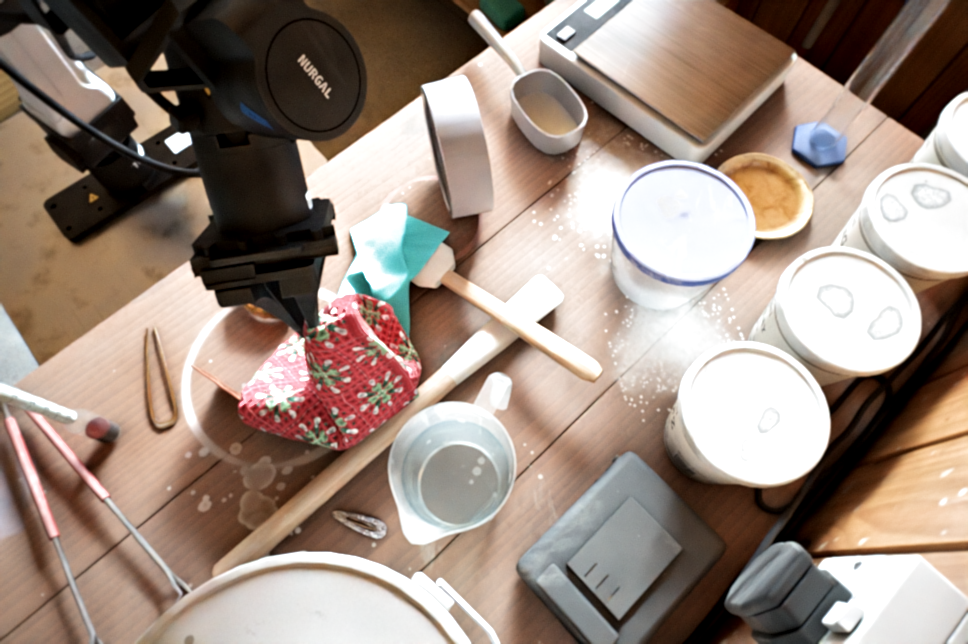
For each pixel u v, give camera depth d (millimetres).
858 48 1465
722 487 554
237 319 619
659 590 479
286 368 572
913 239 522
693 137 657
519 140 702
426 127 656
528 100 719
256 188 341
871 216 528
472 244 649
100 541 538
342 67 289
